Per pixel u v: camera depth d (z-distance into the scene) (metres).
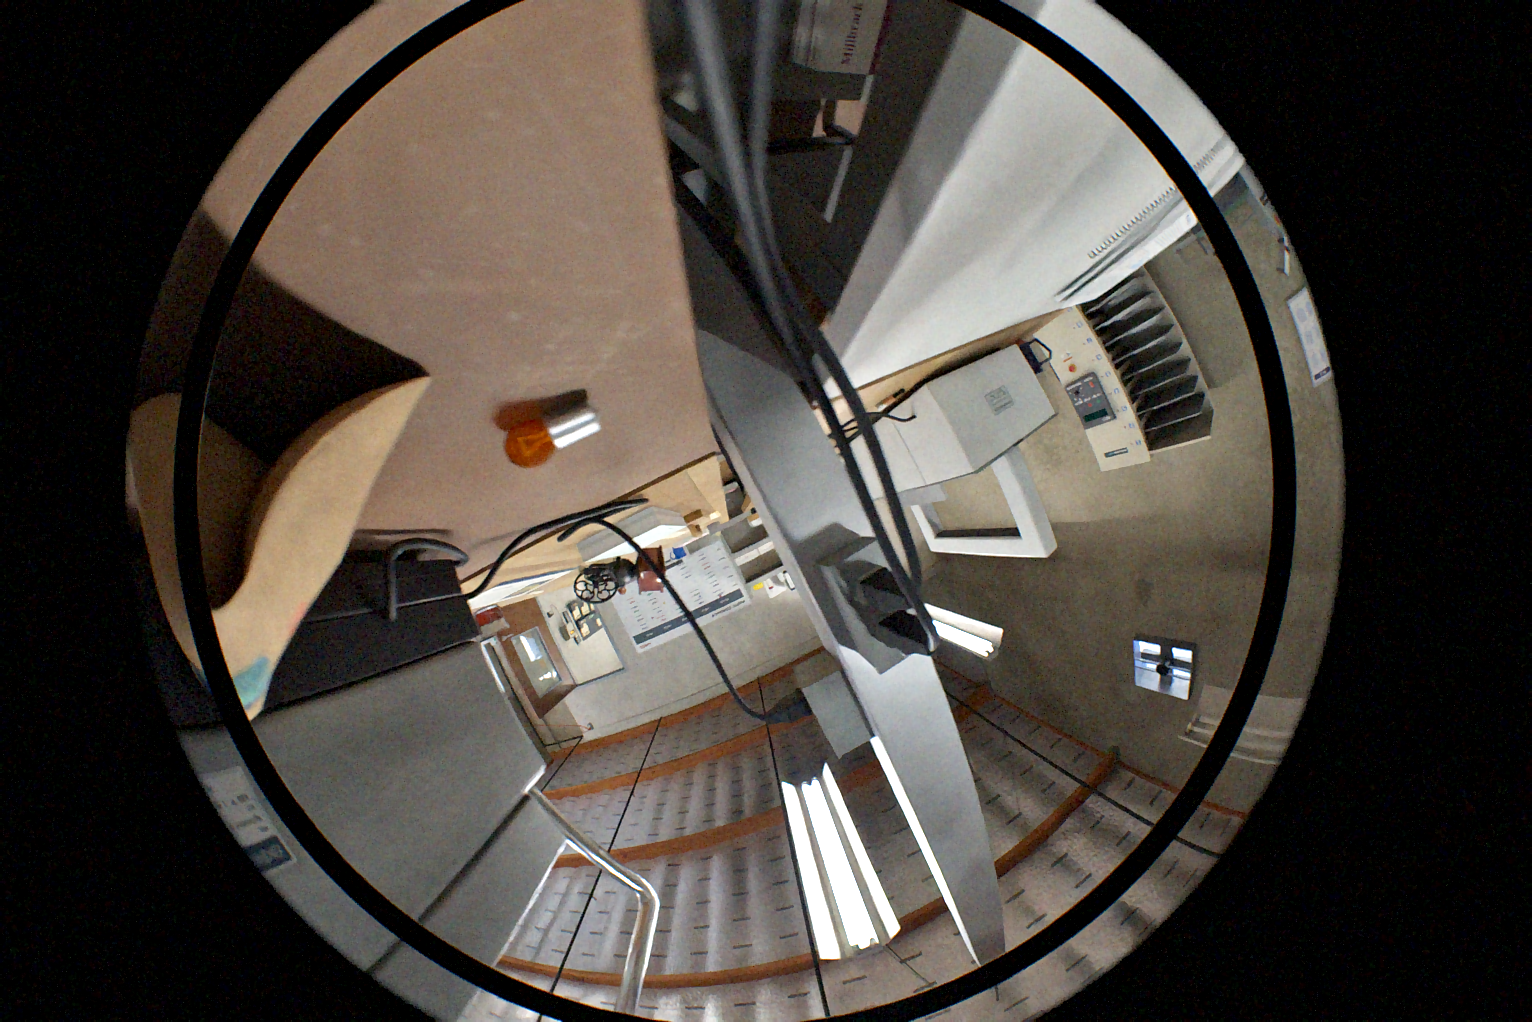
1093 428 1.171
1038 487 2.180
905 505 0.690
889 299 0.163
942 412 0.437
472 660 0.160
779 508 0.279
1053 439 1.866
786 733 5.739
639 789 5.300
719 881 2.566
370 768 0.058
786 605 3.964
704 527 1.569
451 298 0.055
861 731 0.262
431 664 0.128
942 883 0.219
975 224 0.108
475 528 0.193
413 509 0.124
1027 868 1.055
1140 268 0.653
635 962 0.078
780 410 0.292
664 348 0.126
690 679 3.793
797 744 5.237
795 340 0.127
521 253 0.056
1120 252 0.161
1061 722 2.296
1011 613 3.006
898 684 0.254
